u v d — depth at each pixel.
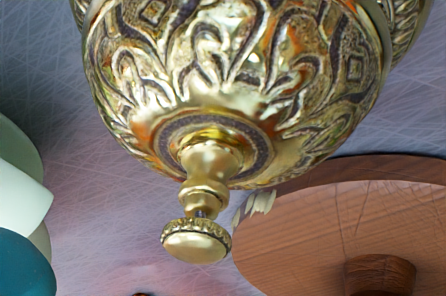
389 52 0.187
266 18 0.170
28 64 0.264
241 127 0.183
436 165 0.250
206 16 0.173
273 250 0.300
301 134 0.184
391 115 0.243
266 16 0.170
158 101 0.186
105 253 0.372
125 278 0.390
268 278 0.321
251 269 0.318
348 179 0.257
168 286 0.386
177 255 0.182
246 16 0.170
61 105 0.280
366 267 0.285
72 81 0.266
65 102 0.277
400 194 0.251
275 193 0.276
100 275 0.394
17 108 0.288
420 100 0.235
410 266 0.284
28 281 0.121
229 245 0.178
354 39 0.177
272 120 0.180
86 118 0.283
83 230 0.357
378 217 0.265
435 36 0.212
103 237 0.358
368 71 0.183
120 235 0.353
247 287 0.367
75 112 0.281
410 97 0.234
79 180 0.320
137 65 0.184
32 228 0.252
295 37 0.171
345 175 0.258
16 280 0.120
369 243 0.280
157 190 0.313
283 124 0.182
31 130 0.298
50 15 0.241
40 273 0.124
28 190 0.248
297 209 0.272
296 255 0.300
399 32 0.198
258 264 0.313
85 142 0.296
